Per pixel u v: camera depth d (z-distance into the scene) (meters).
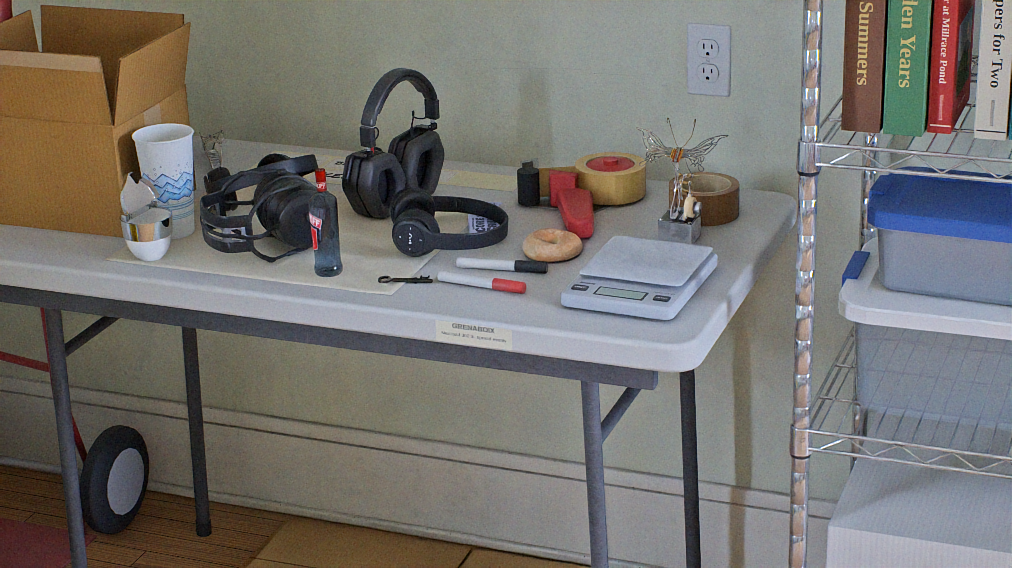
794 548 2.679
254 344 3.505
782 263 3.063
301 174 3.008
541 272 2.696
